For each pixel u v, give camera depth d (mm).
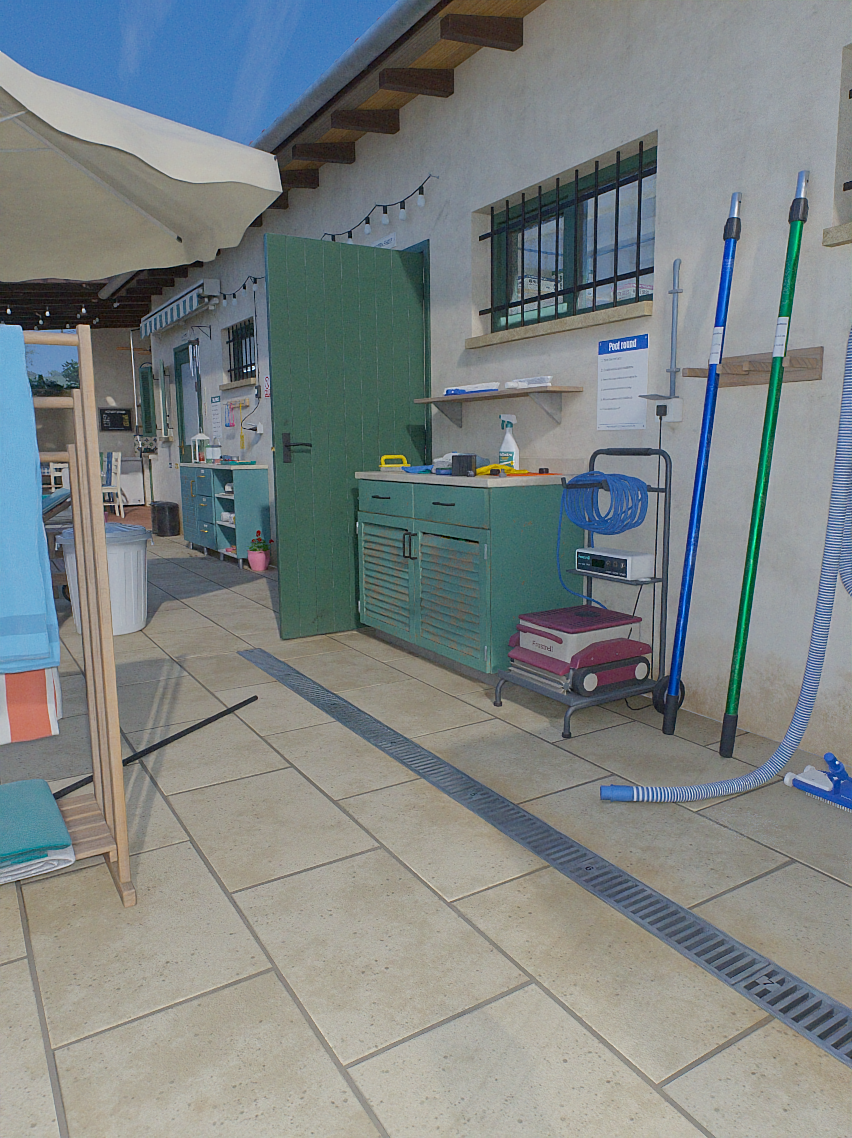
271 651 3960
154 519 9316
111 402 13835
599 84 3120
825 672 2526
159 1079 1289
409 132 4324
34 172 3284
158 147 2332
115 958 1596
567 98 3276
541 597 3336
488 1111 1220
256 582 5976
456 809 2227
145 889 1844
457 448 4198
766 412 2474
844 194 2394
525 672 2970
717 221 2717
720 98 2665
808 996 1477
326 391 4111
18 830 1712
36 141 3161
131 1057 1336
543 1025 1399
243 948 1623
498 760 2568
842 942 1618
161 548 8048
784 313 2439
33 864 1652
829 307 2409
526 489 3224
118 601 4295
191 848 2030
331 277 4050
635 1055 1329
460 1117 1210
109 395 13805
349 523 4273
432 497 3474
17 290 9470
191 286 7494
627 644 2869
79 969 1564
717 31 2652
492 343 3784
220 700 3216
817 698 2557
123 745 2740
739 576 2769
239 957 1595
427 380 4366
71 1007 1458
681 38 2776
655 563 2953
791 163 2471
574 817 2171
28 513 1595
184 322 8344
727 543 2799
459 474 3358
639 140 3006
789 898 1775
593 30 3121
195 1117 1215
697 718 2933
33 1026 1413
